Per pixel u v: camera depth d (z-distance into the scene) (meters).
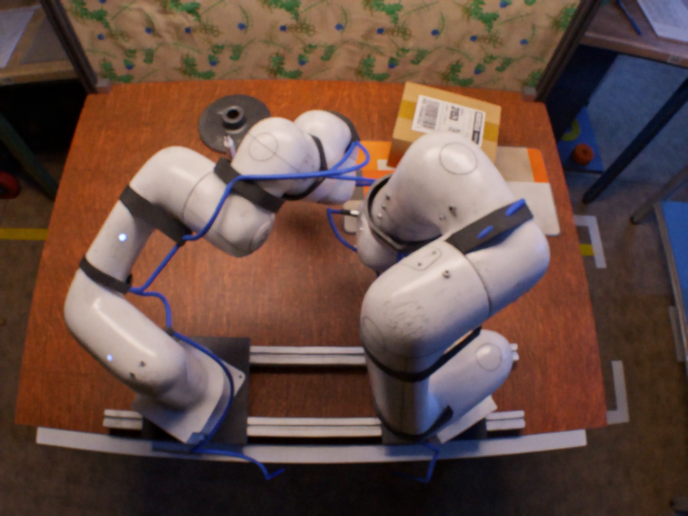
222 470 1.507
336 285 0.887
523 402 0.821
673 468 1.570
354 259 0.910
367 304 0.377
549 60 0.999
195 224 0.521
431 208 0.405
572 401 0.826
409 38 0.961
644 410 1.661
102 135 0.989
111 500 1.429
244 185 0.496
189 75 1.043
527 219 0.383
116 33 0.902
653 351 1.759
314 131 0.616
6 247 1.757
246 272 0.886
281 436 0.766
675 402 1.677
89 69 0.977
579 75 1.287
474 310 0.364
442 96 0.947
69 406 0.763
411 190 0.412
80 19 0.852
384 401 0.452
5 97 2.022
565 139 1.860
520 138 1.052
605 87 2.320
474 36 0.950
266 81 1.069
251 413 0.788
